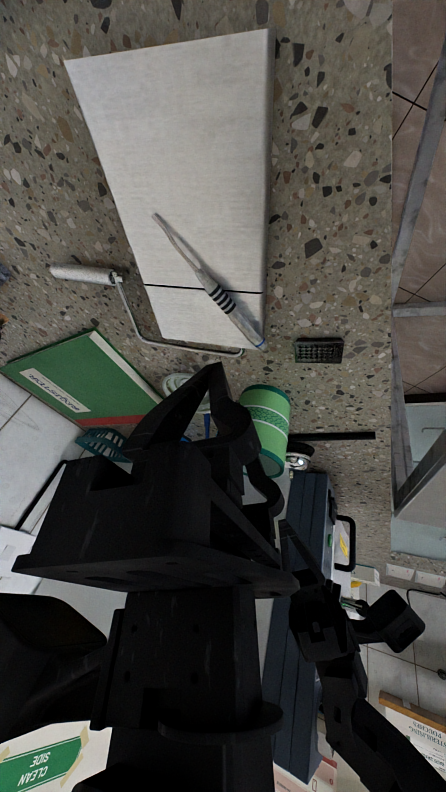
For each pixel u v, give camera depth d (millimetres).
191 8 141
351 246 209
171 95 155
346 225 198
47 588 618
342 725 267
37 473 650
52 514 59
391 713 1070
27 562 54
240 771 69
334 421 397
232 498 85
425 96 671
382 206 184
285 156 177
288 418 362
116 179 199
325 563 438
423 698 1158
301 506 486
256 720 76
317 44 139
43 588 623
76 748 704
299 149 173
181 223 211
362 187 179
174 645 87
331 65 143
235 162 172
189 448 62
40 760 631
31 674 91
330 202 190
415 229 889
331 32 135
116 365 401
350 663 280
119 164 190
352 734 262
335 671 282
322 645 247
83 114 174
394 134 736
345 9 129
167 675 83
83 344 380
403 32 609
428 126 622
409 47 622
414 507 525
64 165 219
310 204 194
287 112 161
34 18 159
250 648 91
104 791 66
